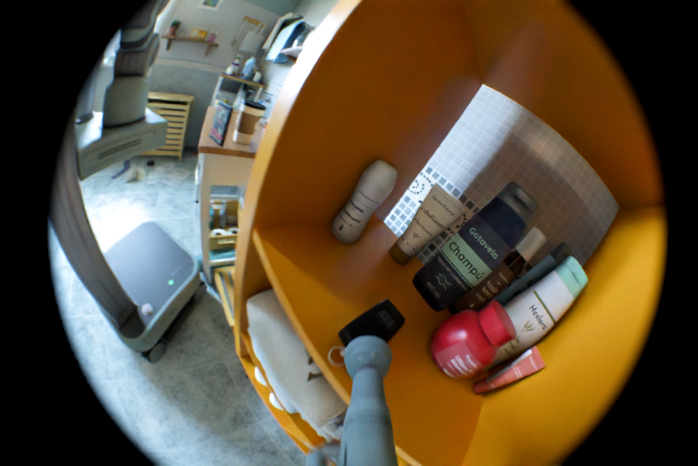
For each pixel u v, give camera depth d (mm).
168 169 1046
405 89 158
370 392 57
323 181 196
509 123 253
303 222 225
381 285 221
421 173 401
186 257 574
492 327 120
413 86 159
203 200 495
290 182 168
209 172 450
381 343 102
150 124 195
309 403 171
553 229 218
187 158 1313
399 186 316
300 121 127
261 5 726
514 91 165
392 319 167
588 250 157
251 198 168
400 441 75
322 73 104
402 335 173
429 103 195
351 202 224
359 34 89
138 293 313
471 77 191
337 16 78
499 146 278
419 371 143
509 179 274
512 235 165
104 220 365
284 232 199
